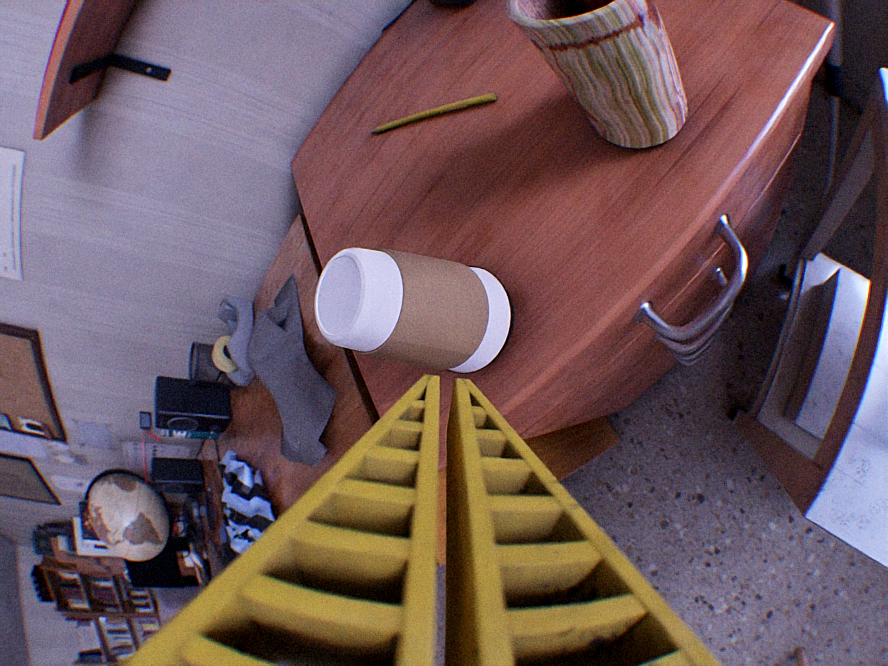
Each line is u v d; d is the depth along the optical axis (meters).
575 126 0.199
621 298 0.171
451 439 0.082
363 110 0.399
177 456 1.076
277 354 0.400
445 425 0.237
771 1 0.075
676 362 0.715
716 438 0.605
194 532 0.837
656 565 0.616
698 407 0.655
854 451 0.084
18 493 0.635
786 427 0.362
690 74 0.139
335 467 0.050
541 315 0.202
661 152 0.158
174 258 0.575
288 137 0.527
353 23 0.411
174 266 0.587
